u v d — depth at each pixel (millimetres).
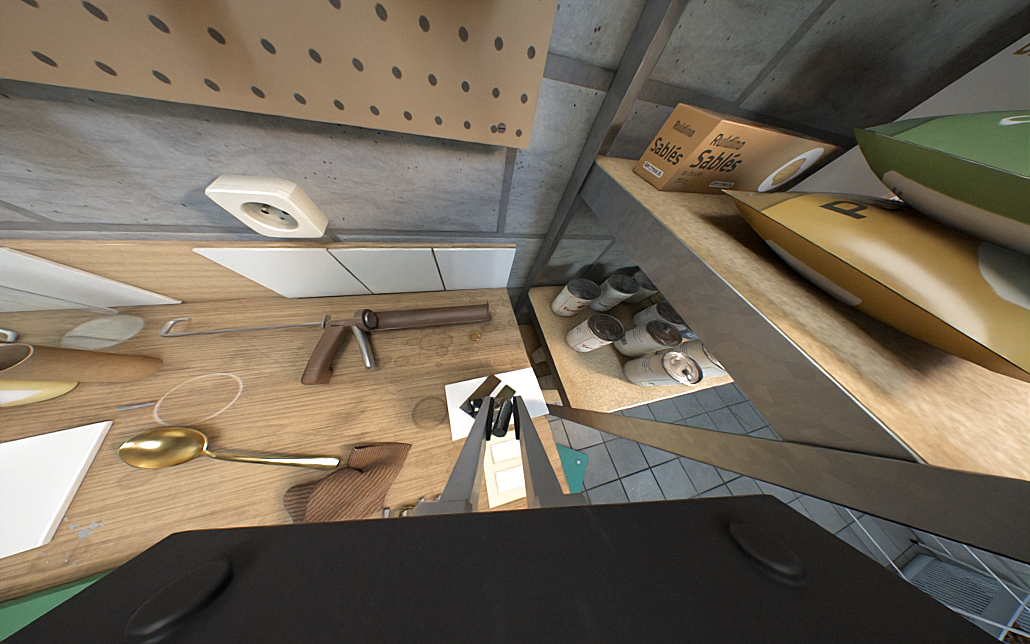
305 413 290
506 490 278
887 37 189
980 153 89
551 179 267
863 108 248
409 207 269
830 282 127
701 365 378
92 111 151
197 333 300
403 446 283
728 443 137
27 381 237
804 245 129
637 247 187
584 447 1054
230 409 279
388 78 146
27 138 158
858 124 267
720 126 154
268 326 322
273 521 230
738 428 1258
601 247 435
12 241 217
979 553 945
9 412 243
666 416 1224
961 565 986
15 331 288
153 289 311
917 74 223
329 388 313
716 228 173
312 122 177
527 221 328
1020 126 84
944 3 175
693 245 148
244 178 201
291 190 211
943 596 861
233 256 272
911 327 106
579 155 244
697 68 187
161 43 119
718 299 134
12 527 197
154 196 208
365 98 154
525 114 179
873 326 127
